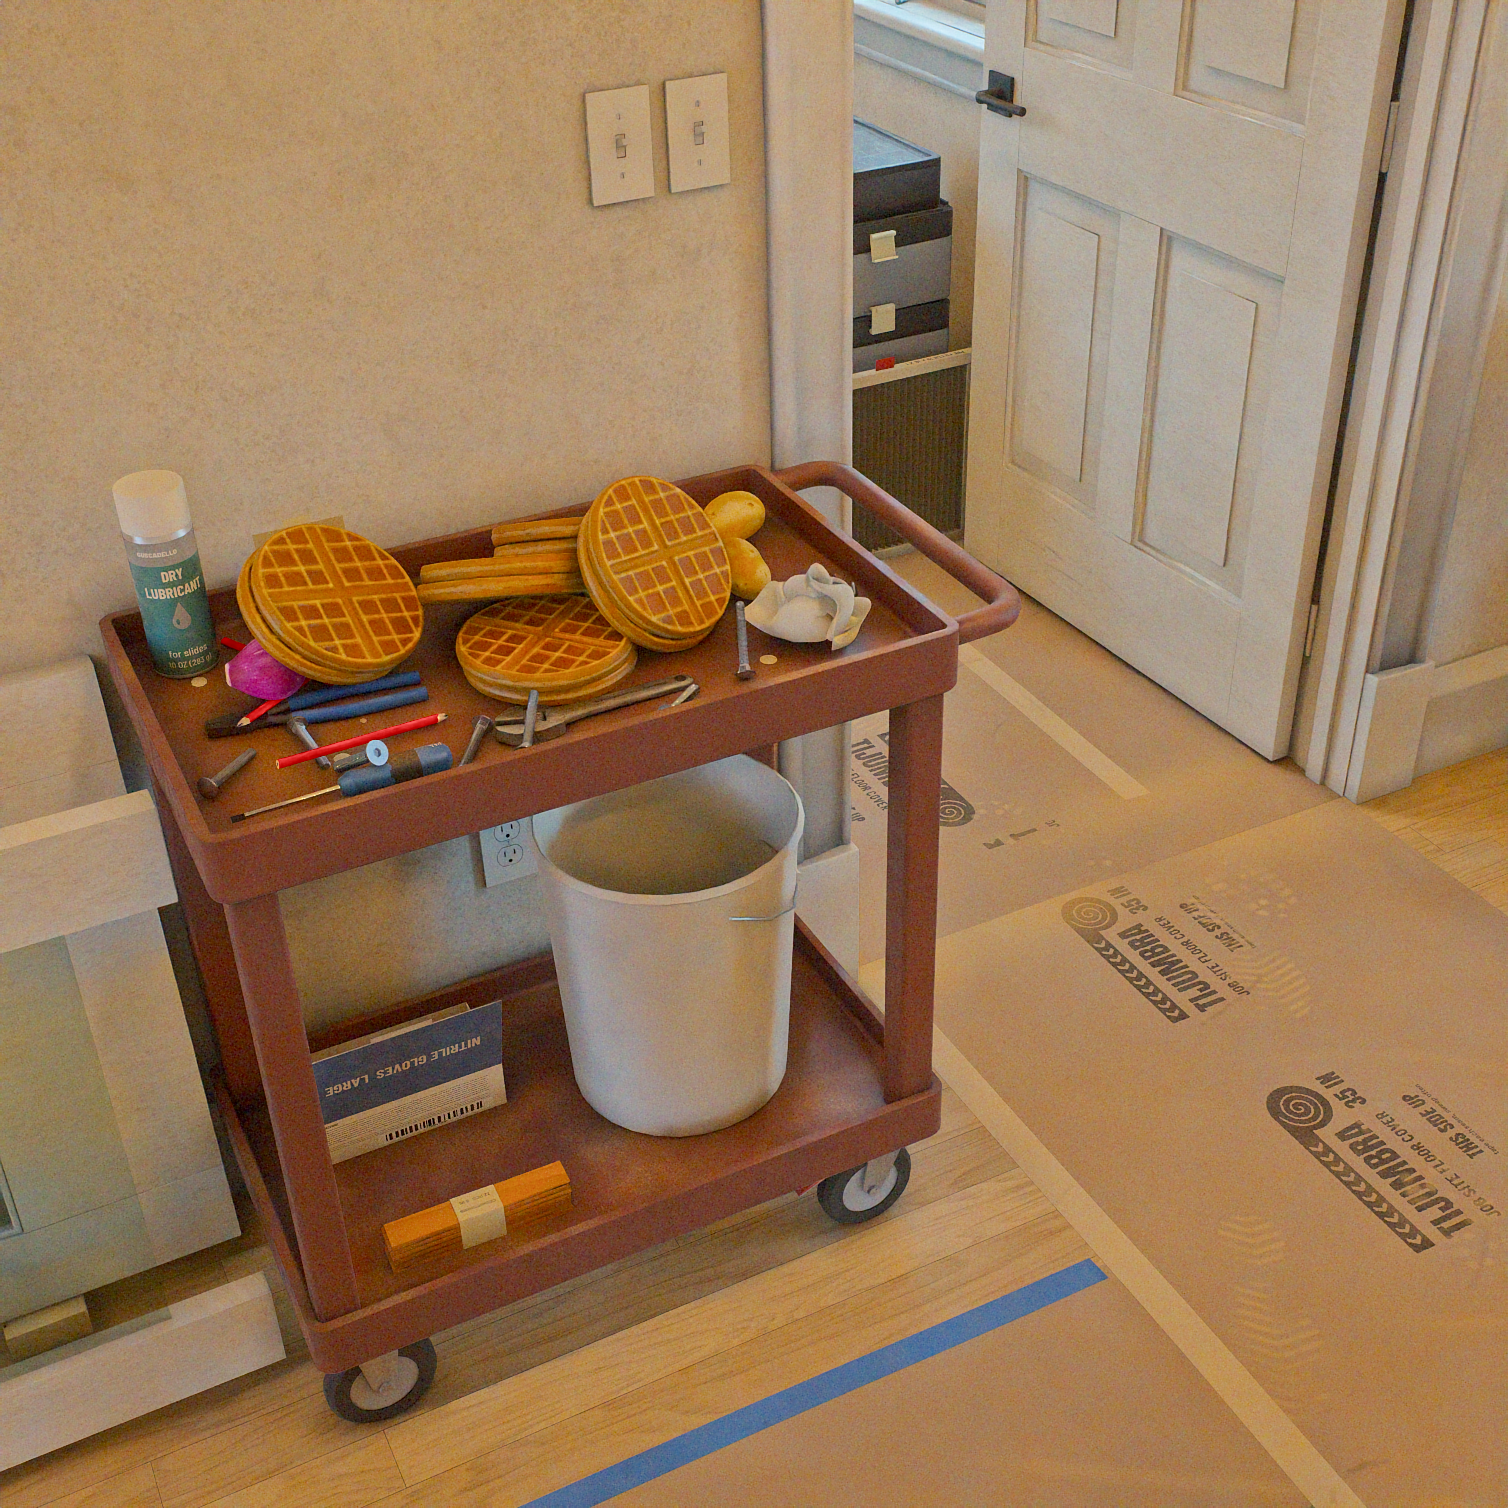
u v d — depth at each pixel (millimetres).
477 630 1916
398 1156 2211
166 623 1887
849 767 2550
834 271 2170
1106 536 3390
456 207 1943
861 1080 2297
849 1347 2195
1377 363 2746
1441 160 2556
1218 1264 2284
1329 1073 2554
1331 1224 2333
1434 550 2875
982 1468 2057
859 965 2767
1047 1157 2436
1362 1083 2536
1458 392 2731
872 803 3111
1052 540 3544
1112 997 2693
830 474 2222
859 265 3550
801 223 2115
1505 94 2500
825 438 2273
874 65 3981
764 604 1953
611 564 1869
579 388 2106
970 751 3234
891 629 1971
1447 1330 2196
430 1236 2059
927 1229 2341
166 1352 2074
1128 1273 2275
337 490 2033
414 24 1838
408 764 1736
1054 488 3507
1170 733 3264
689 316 2125
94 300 1827
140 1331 2062
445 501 2098
